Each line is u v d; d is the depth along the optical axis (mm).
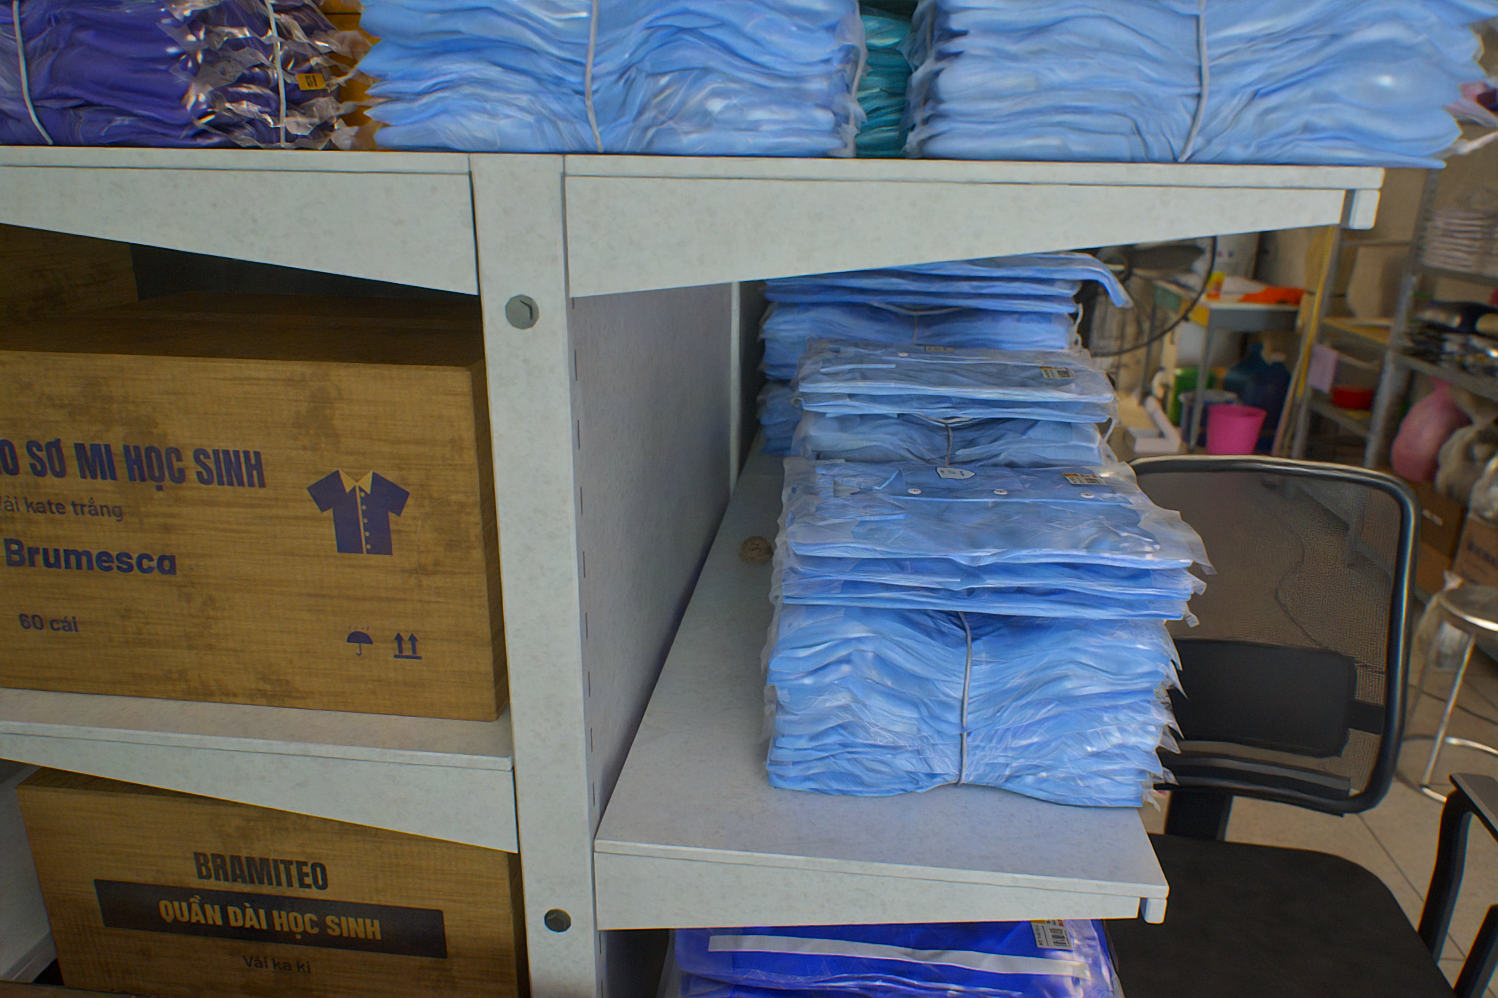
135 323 918
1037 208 629
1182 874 1455
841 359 1111
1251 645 1492
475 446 771
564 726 781
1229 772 1524
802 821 842
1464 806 1306
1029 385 1036
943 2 605
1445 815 1345
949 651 852
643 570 1035
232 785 838
